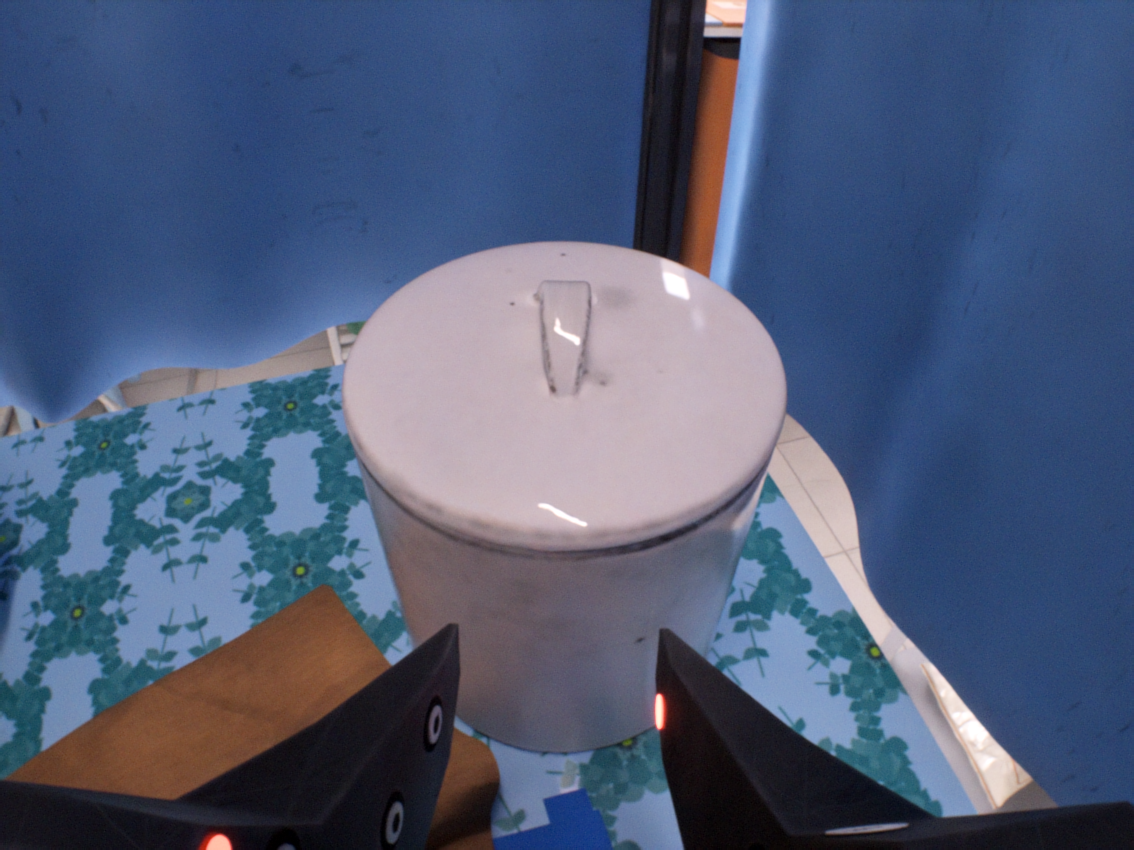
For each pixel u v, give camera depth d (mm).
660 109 331
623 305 208
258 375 1697
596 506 159
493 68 332
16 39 244
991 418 212
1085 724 201
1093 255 163
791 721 253
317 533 310
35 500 312
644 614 185
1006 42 186
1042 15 165
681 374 187
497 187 374
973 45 202
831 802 69
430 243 396
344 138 346
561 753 243
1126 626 179
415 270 405
